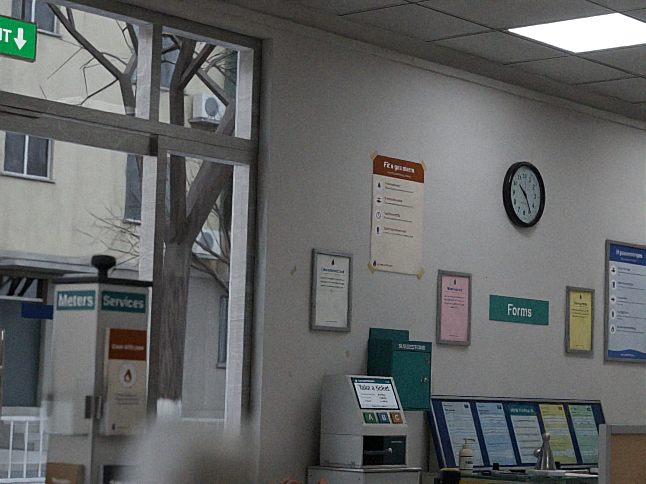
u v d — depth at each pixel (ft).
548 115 26.275
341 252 22.189
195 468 1.082
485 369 24.689
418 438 23.382
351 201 22.462
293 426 21.388
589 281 27.011
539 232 25.945
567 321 26.396
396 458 21.567
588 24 22.442
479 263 24.680
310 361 21.691
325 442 21.444
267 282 21.120
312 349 21.731
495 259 25.000
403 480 21.451
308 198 21.790
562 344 26.320
